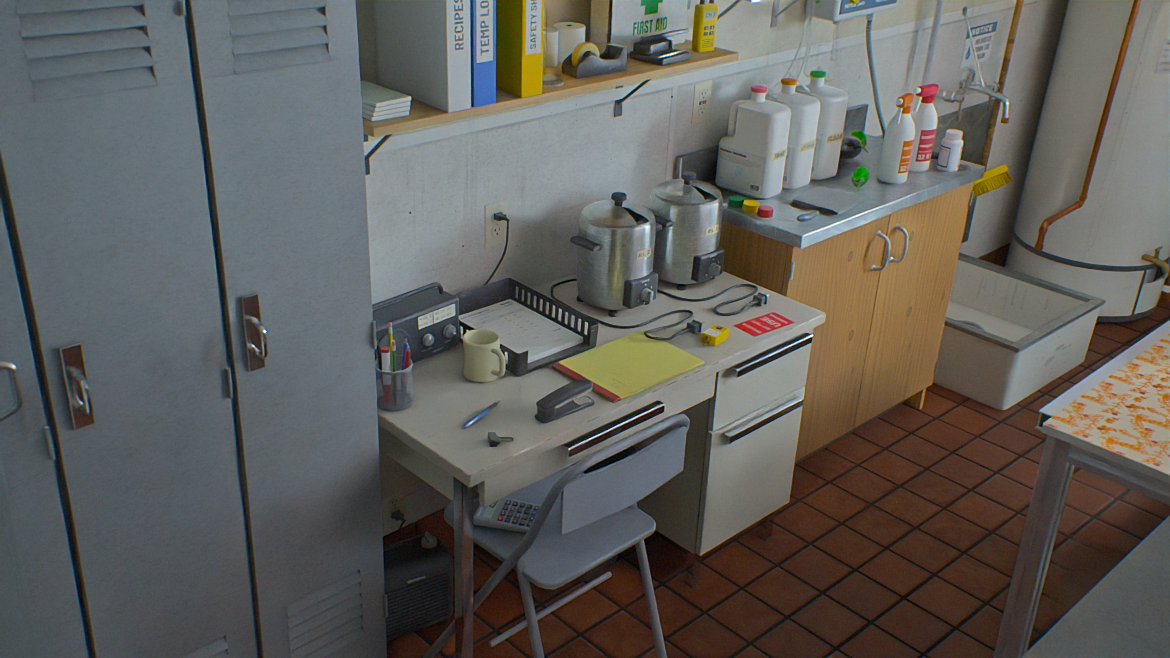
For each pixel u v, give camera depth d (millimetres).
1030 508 2488
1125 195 4487
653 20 2923
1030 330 4562
